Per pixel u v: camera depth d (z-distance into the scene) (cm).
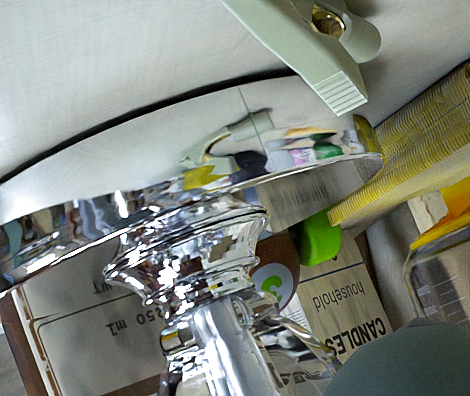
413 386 6.4
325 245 43.8
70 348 33.2
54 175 21.9
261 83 22.6
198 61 20.3
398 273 122.6
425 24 24.3
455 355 6.6
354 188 29.1
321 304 102.9
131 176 21.5
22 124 19.7
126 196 21.4
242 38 19.9
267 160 22.0
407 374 6.5
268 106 22.5
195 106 21.9
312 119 23.1
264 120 22.3
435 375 6.5
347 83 18.0
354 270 110.1
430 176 35.4
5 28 15.0
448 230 44.8
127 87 20.1
